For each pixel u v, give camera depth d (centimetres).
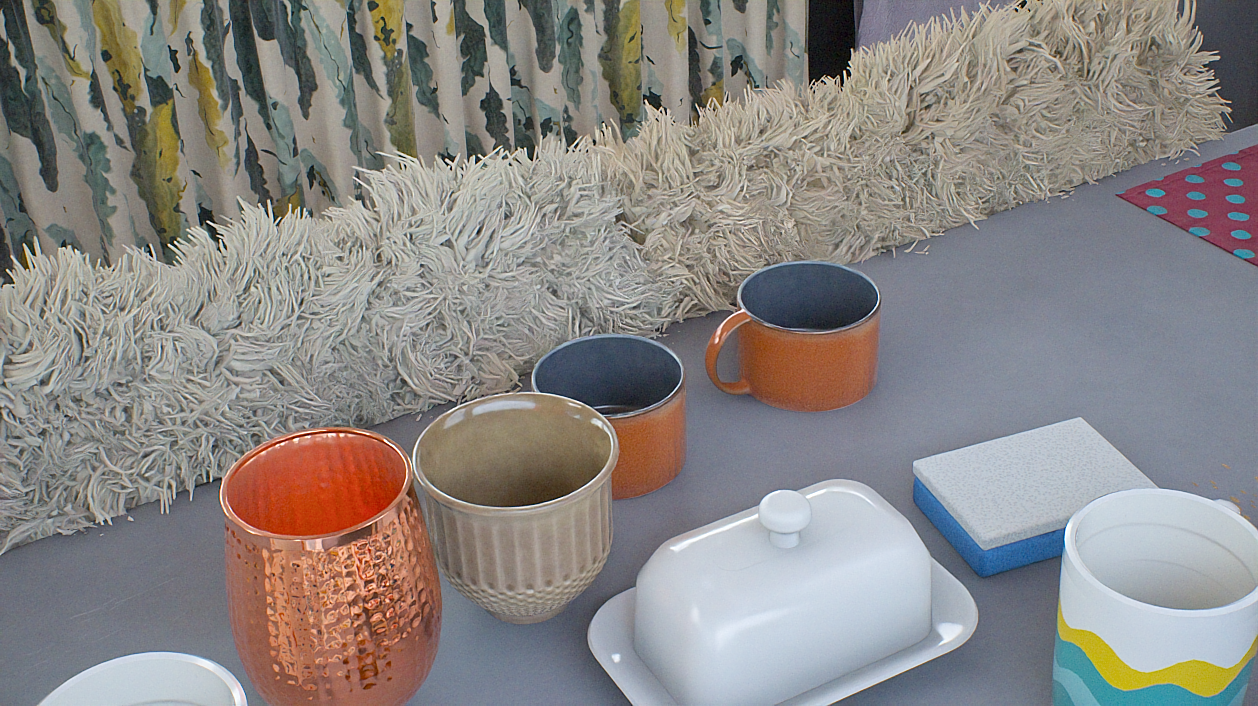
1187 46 124.3
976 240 110.1
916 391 95.1
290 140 178.7
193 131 176.1
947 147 112.9
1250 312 101.3
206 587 82.3
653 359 91.0
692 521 85.6
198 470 89.2
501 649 77.9
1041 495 82.3
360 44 182.0
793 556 73.2
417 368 94.7
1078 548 70.2
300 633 67.9
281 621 67.8
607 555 78.3
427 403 94.6
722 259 102.4
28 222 170.9
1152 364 96.8
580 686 75.6
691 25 203.7
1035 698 74.1
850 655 74.3
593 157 103.7
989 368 96.9
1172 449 89.7
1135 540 72.0
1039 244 109.4
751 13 204.3
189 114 175.1
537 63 191.2
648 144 106.3
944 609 77.9
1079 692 69.1
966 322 101.3
